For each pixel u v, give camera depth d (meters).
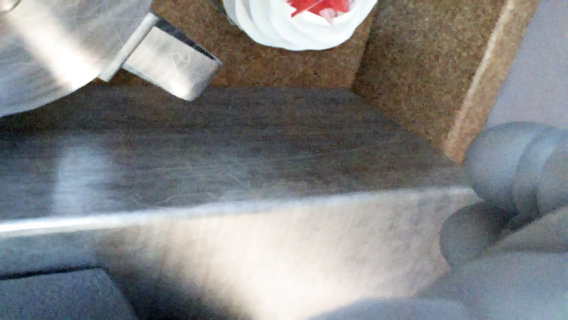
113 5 0.177
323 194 0.240
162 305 0.228
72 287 0.194
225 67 0.310
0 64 0.170
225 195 0.225
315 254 0.249
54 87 0.183
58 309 0.186
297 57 0.325
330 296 0.267
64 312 0.185
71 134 0.241
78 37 0.176
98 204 0.205
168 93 0.291
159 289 0.224
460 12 0.289
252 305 0.249
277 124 0.286
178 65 0.206
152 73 0.204
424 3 0.305
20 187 0.204
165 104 0.280
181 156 0.243
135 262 0.213
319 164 0.260
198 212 0.215
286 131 0.281
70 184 0.211
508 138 0.098
